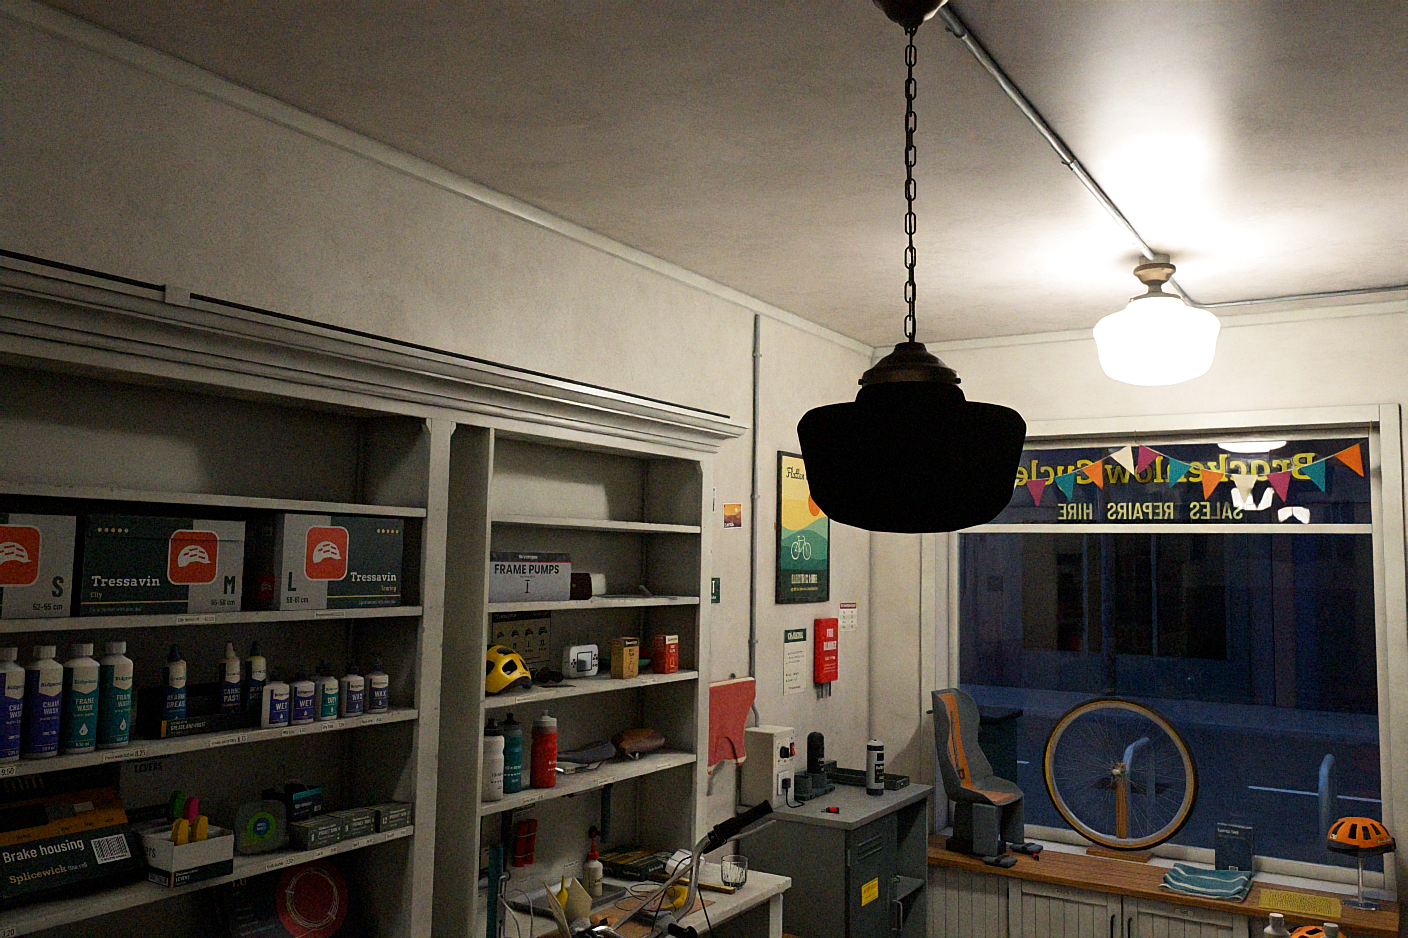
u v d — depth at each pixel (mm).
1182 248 3930
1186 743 4983
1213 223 3640
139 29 2419
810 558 5167
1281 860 4844
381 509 2690
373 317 3051
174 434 2537
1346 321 4732
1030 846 5109
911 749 5562
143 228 2503
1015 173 3209
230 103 2693
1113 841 5107
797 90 2671
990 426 1860
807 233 3831
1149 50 2433
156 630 2486
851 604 5555
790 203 3514
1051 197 3412
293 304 2833
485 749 3027
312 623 2837
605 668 3848
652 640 4010
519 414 3098
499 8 2298
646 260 4124
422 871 2758
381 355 2597
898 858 5073
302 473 2826
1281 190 3312
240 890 2543
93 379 2385
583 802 3725
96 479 2384
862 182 3308
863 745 5625
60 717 2082
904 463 1844
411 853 2742
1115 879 4710
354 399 2627
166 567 2244
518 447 3510
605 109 2805
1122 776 5150
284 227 2818
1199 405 5005
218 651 2613
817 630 5189
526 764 3495
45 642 2285
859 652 5620
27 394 2270
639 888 3540
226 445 2647
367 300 3035
